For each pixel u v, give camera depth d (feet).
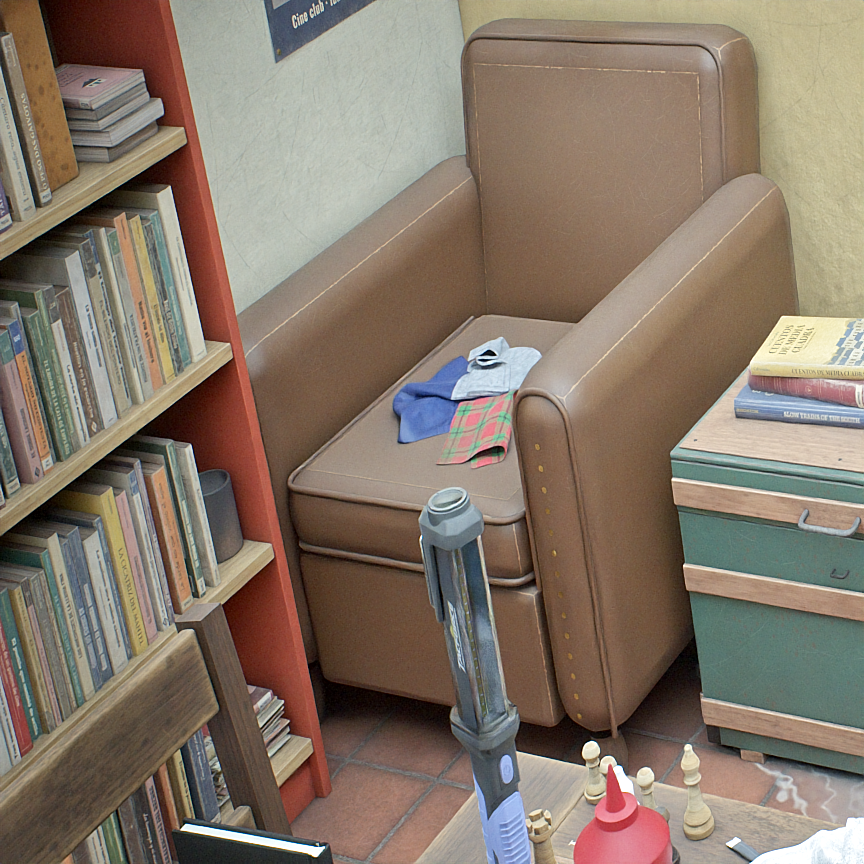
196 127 10.985
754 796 11.546
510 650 11.647
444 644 11.883
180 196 11.115
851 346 11.307
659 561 11.625
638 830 5.631
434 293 13.203
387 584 11.942
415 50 13.718
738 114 12.686
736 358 12.222
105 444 10.609
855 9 12.634
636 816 5.646
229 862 5.825
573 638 11.297
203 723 6.991
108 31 10.959
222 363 11.265
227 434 11.559
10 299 10.350
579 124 12.995
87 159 10.699
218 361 11.239
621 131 12.857
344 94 13.153
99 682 10.741
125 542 10.833
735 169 12.719
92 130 10.592
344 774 12.352
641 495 11.419
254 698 11.952
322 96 12.982
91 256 10.518
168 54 10.813
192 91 12.055
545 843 6.648
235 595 11.972
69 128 10.656
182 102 10.891
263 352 11.980
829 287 13.385
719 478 11.219
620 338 11.267
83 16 11.008
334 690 13.089
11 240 10.044
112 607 10.780
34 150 10.189
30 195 10.177
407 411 12.122
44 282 10.518
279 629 11.891
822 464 10.921
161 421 11.776
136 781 6.758
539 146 13.158
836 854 6.245
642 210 12.861
